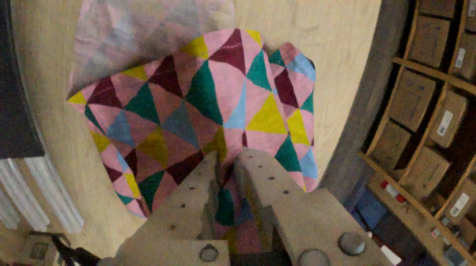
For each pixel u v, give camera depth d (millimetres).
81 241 225
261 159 92
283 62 154
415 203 1102
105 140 165
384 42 1279
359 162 1816
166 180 122
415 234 1363
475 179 795
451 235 781
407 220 1485
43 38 120
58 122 154
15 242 196
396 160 1369
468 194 773
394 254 1539
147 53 152
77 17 124
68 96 142
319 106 222
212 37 85
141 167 139
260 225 67
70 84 143
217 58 87
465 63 799
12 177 142
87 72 144
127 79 127
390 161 1423
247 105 116
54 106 147
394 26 1239
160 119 128
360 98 1447
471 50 744
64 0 114
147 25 143
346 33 190
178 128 122
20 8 101
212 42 85
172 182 118
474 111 980
